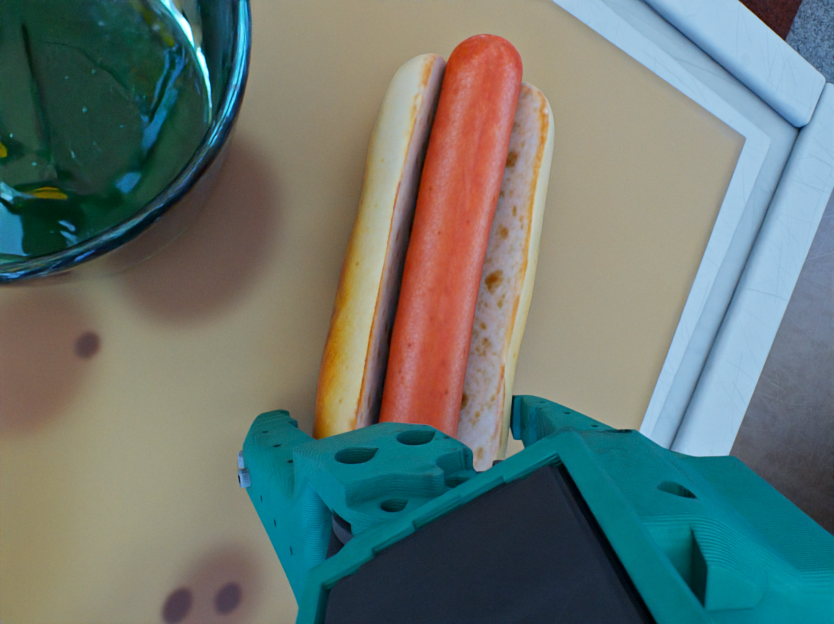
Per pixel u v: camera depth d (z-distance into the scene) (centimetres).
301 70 16.4
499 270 15.7
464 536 5.1
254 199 16.0
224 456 15.9
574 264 19.3
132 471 15.2
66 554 14.7
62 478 14.7
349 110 16.8
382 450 8.5
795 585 6.9
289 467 11.4
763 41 21.8
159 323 15.3
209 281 15.7
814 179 22.7
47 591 14.6
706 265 21.1
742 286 22.0
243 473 12.8
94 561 14.9
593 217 19.5
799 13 144.4
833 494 27.6
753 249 22.3
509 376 15.3
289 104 16.3
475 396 15.4
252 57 15.9
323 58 16.6
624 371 20.0
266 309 16.2
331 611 5.2
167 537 15.5
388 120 14.3
